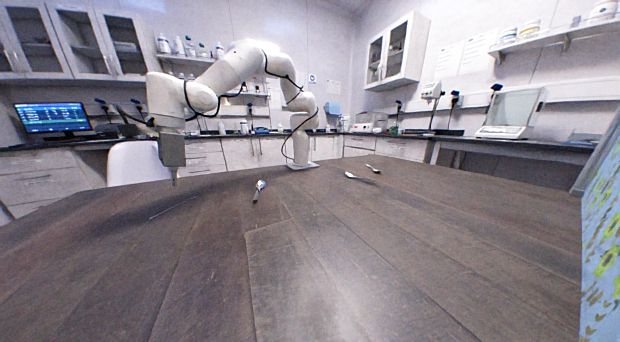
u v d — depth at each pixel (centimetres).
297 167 88.8
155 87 34.9
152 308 19.5
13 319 17.3
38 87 126.7
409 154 135.7
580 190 51.5
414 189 58.8
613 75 74.5
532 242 30.7
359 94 257.3
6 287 21.1
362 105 255.7
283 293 21.7
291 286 22.7
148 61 137.1
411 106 178.0
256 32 188.6
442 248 29.6
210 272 24.9
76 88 138.4
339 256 28.1
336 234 33.9
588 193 45.5
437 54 149.2
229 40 179.7
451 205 46.4
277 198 51.7
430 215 41.1
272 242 31.6
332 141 225.9
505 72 111.9
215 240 32.2
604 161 46.2
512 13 102.1
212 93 42.5
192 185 64.5
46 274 23.7
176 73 168.7
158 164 103.3
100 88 145.9
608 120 78.9
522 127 85.9
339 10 222.0
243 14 176.9
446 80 147.0
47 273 23.8
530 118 83.7
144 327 17.5
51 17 103.0
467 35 126.6
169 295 21.2
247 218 40.2
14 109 121.4
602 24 67.0
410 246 30.3
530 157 77.1
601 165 47.4
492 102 96.3
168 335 16.9
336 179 70.7
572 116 89.8
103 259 27.0
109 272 24.5
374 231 34.8
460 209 44.0
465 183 65.4
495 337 16.5
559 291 20.9
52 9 101.9
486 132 96.1
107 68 124.4
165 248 29.9
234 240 32.2
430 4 145.1
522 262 26.0
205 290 22.0
